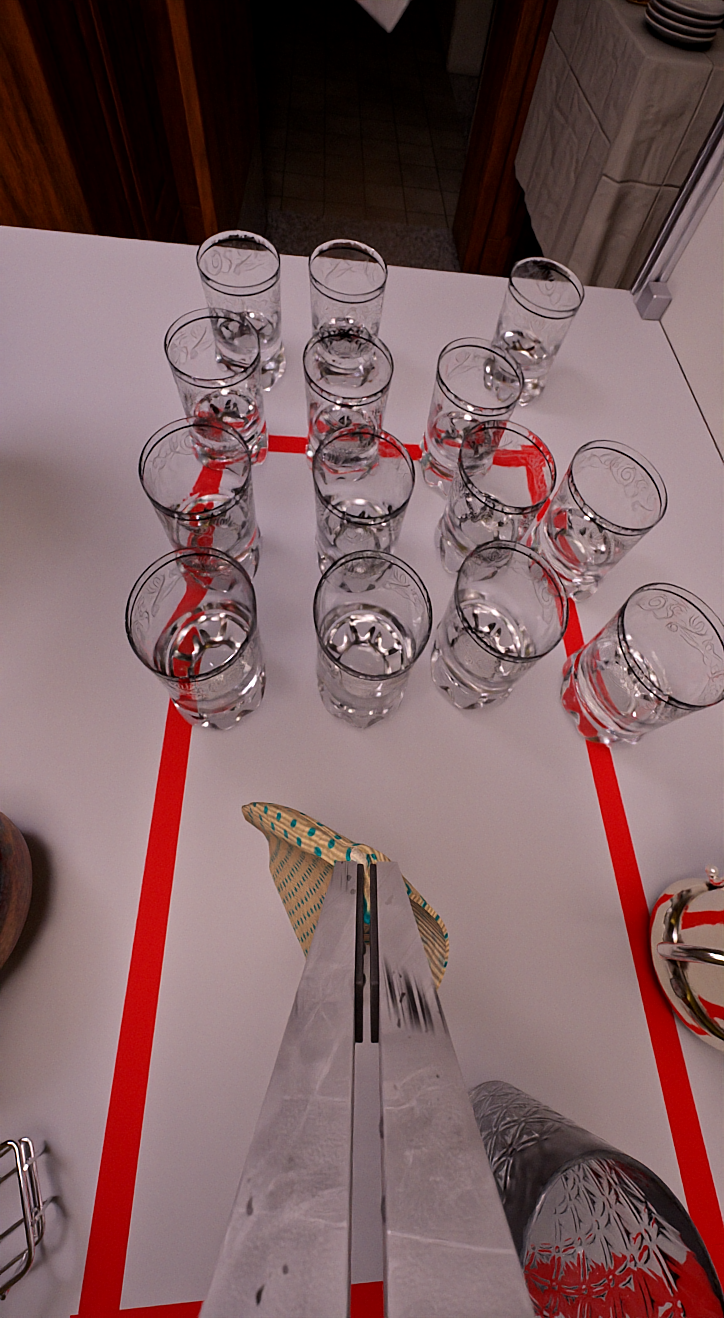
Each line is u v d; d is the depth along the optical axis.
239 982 0.280
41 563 0.379
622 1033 0.289
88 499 0.409
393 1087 0.081
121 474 0.424
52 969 0.273
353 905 0.116
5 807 0.305
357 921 0.113
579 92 1.186
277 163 2.138
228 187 1.242
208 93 1.032
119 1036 0.264
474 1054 0.277
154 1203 0.239
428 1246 0.064
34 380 0.460
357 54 2.752
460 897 0.310
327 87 2.524
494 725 0.362
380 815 0.327
